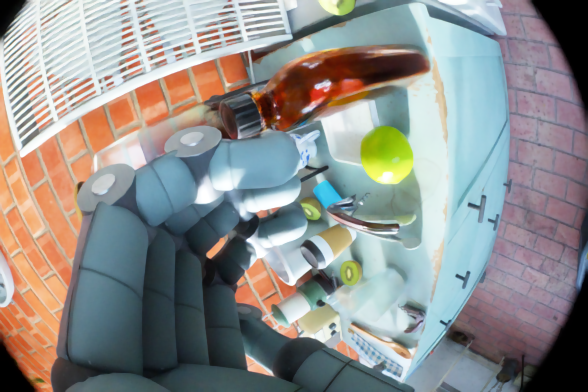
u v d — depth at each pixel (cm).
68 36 19.9
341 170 43.8
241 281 70.0
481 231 51.4
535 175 58.6
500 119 49.3
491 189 48.8
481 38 32.3
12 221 31.7
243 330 10.0
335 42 29.8
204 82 52.0
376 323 57.5
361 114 32.8
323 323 73.8
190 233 9.1
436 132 24.0
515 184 70.6
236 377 5.6
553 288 50.2
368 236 45.4
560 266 46.8
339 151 41.1
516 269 77.2
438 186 26.9
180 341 6.1
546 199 54.9
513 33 40.5
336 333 77.0
